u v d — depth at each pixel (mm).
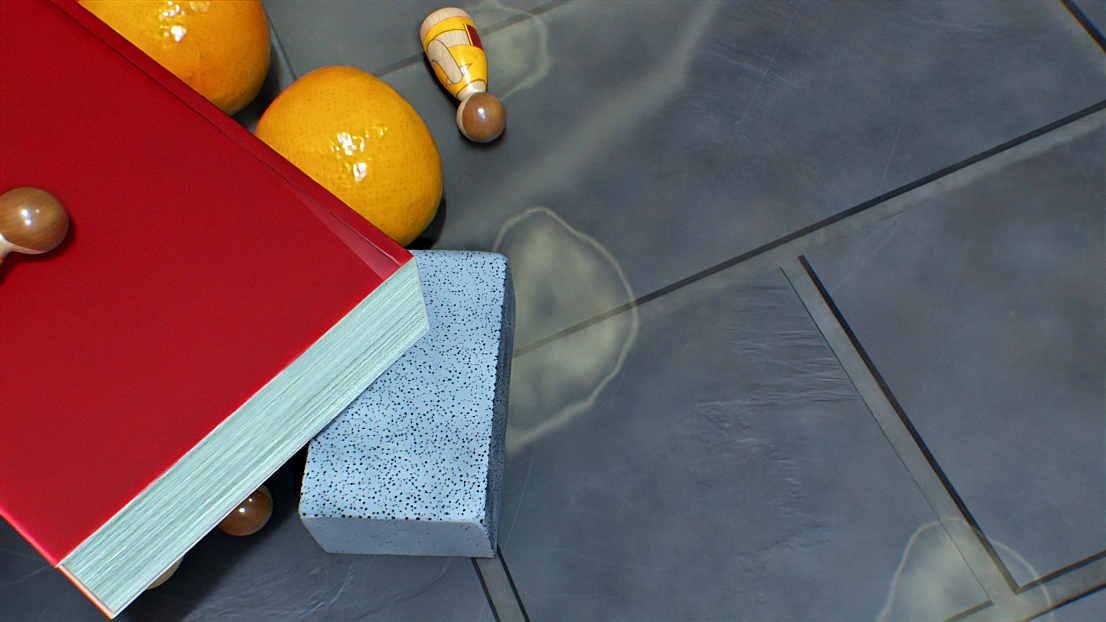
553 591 410
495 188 486
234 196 386
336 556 421
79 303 366
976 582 400
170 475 340
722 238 467
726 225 469
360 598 414
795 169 478
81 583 366
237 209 383
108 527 332
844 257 459
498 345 408
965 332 441
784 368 440
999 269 451
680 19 517
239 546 426
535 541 418
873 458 422
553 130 497
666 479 424
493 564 419
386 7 534
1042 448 419
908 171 473
